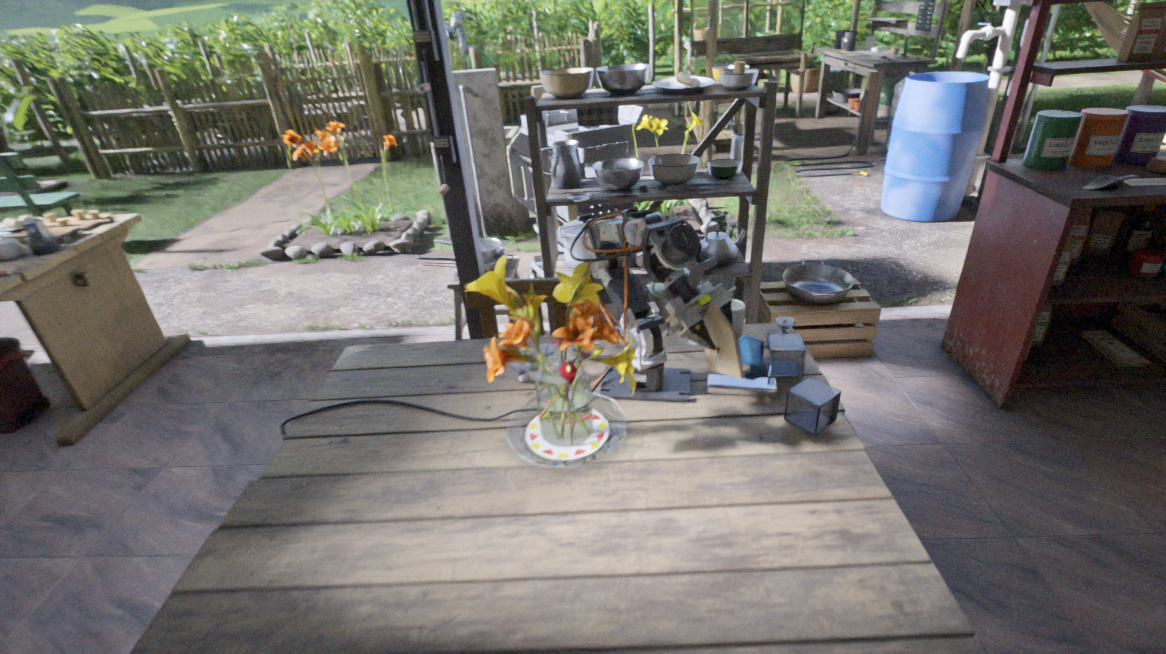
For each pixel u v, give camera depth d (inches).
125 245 197.04
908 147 161.20
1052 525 75.15
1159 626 62.87
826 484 43.34
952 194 162.58
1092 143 87.01
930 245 153.61
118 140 281.52
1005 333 93.25
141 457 99.08
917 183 162.82
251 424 105.17
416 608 36.63
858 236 161.98
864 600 35.11
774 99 89.29
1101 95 303.13
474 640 34.54
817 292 105.40
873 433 92.45
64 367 102.89
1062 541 72.97
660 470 45.74
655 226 44.53
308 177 261.77
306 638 35.33
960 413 95.20
